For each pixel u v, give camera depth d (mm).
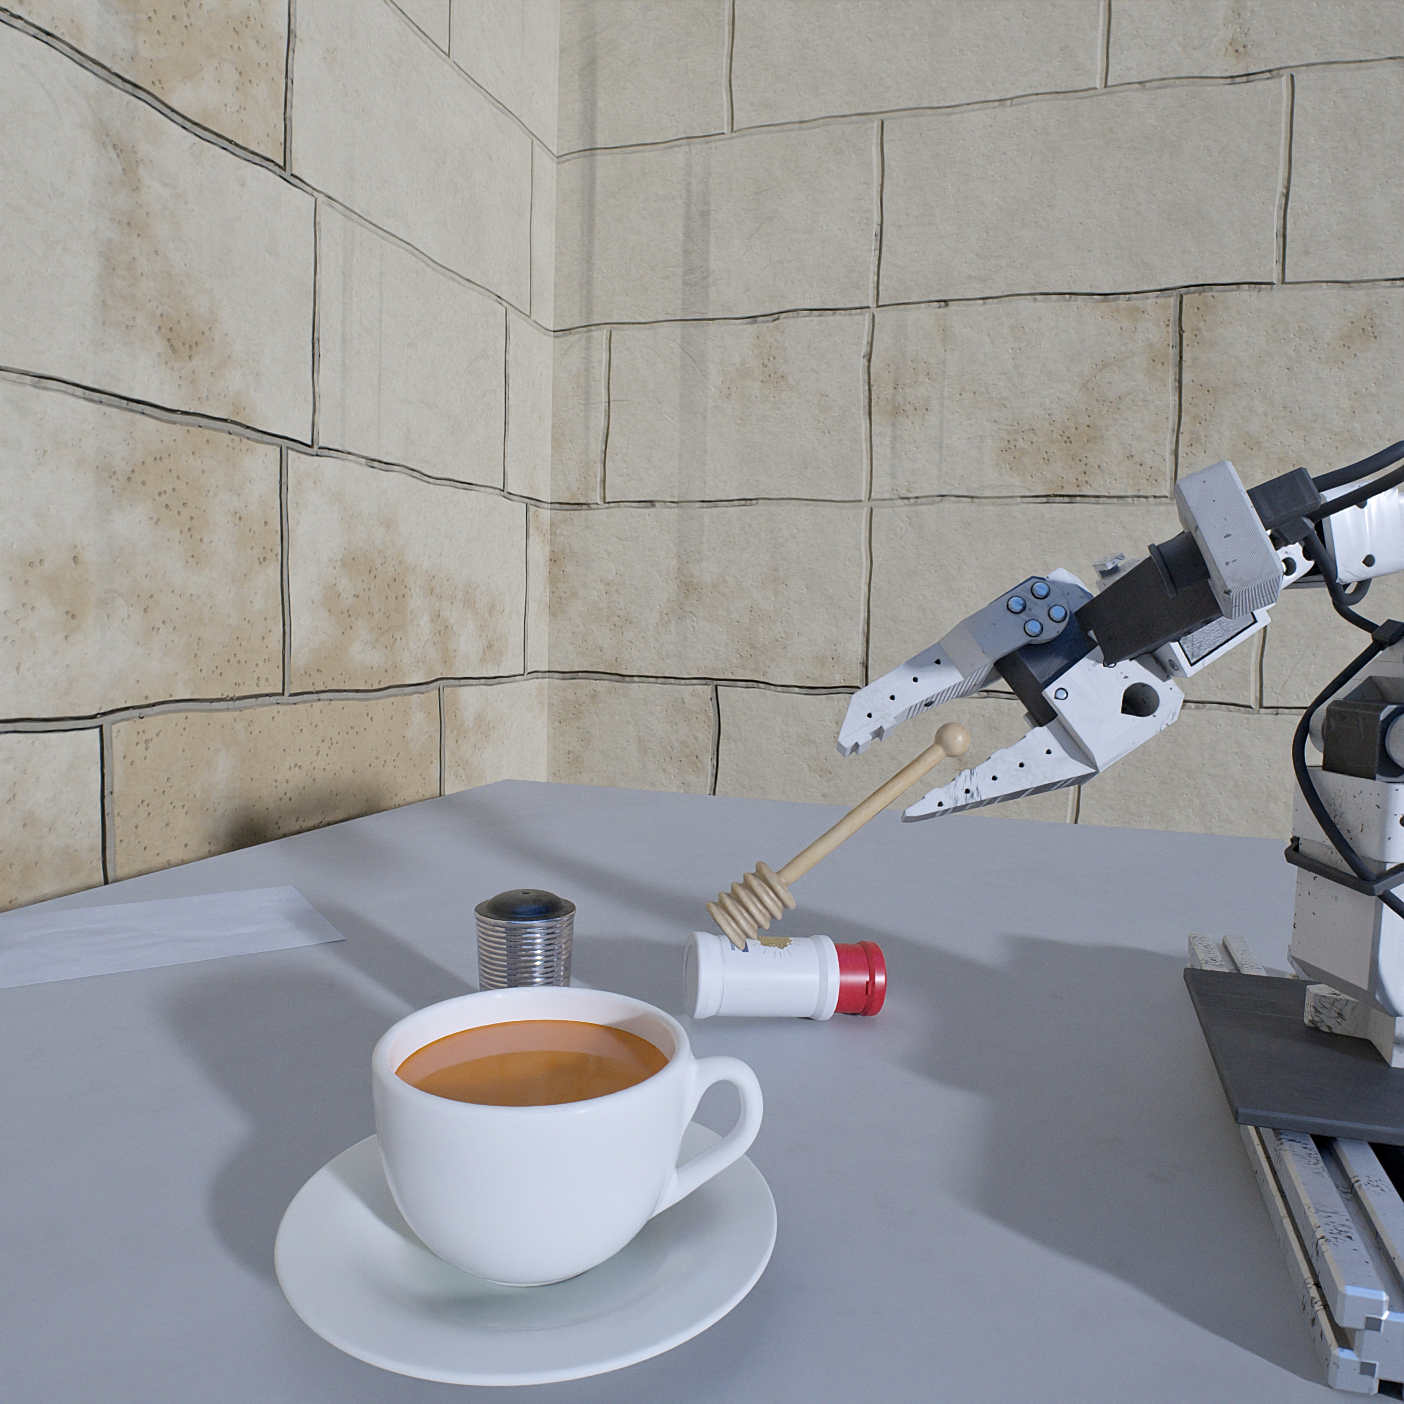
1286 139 1309
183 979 546
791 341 1536
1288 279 1320
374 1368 264
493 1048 327
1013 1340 281
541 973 450
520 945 445
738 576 1585
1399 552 348
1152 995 559
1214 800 1389
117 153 875
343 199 1161
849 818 357
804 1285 305
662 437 1611
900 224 1474
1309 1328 282
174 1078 428
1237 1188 361
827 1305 295
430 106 1308
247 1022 491
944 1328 286
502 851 874
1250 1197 355
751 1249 292
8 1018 483
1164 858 904
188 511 976
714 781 1619
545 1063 317
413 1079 303
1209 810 1392
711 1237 301
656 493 1620
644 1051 328
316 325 1131
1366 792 367
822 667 1552
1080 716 341
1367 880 360
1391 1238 279
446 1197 267
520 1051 325
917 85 1453
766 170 1531
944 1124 408
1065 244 1405
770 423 1554
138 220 901
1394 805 357
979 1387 263
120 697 912
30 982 530
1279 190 1316
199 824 1007
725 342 1569
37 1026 476
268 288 1058
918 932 669
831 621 1543
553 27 1604
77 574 865
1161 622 324
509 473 1550
